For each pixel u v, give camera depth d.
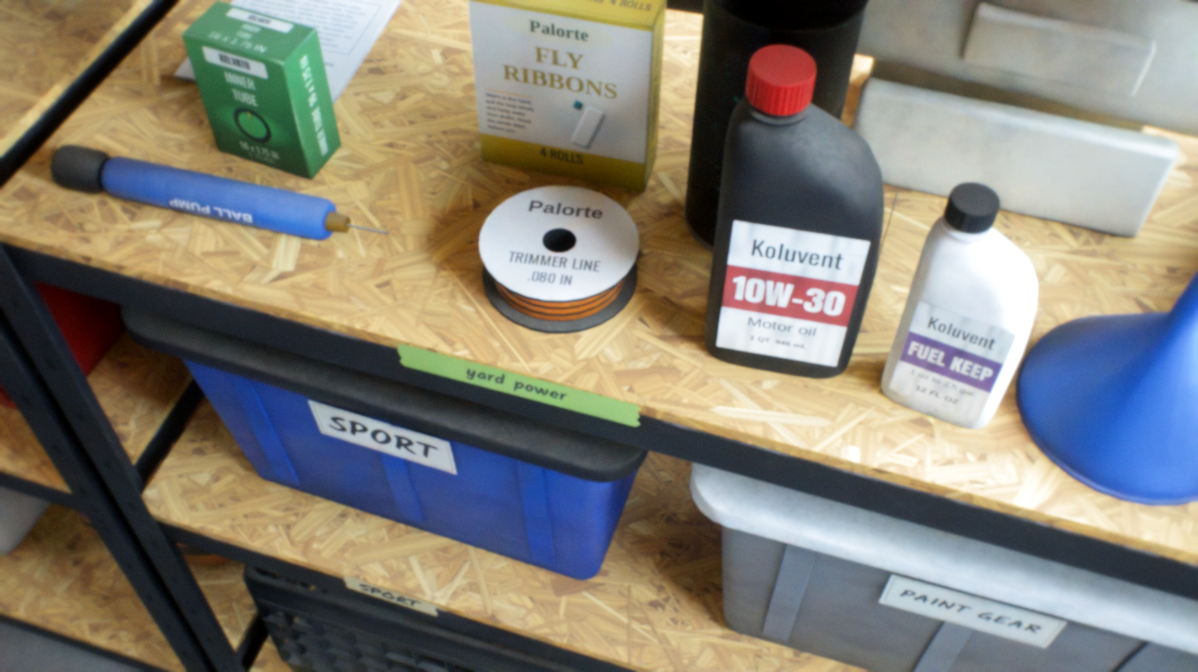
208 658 1.471
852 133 0.663
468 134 0.921
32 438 1.213
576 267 0.783
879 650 1.013
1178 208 0.876
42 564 1.631
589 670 1.103
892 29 0.806
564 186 0.833
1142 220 0.838
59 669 1.639
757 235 0.676
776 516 0.844
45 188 0.876
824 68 0.708
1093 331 0.734
